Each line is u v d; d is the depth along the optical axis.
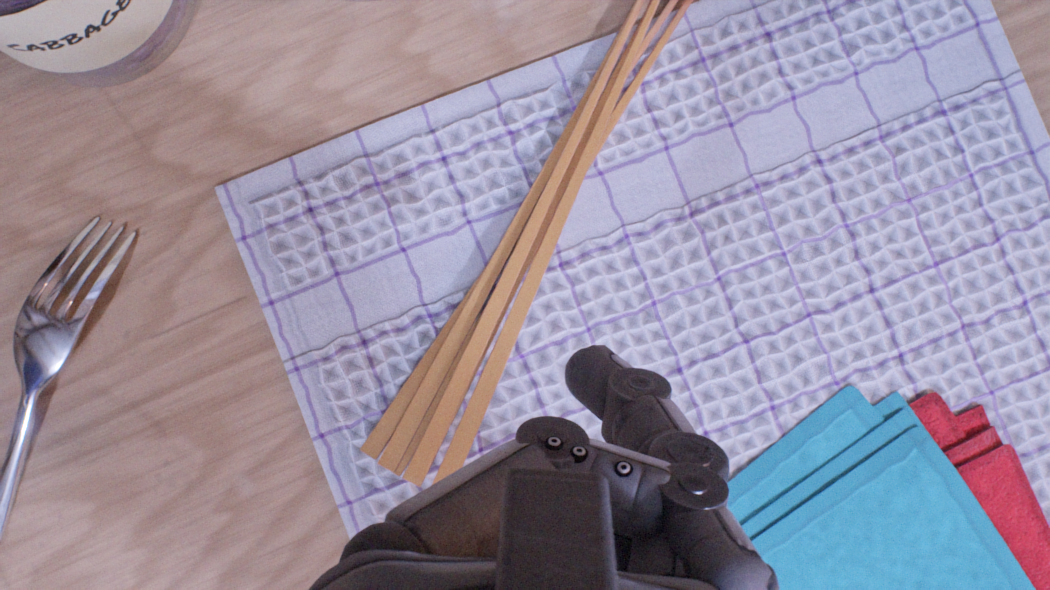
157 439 0.332
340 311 0.334
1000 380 0.338
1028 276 0.340
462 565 0.126
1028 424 0.337
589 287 0.336
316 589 0.132
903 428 0.329
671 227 0.339
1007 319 0.339
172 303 0.335
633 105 0.341
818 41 0.345
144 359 0.333
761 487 0.328
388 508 0.329
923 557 0.320
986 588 0.320
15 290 0.334
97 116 0.339
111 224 0.335
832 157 0.342
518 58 0.344
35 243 0.335
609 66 0.330
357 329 0.333
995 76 0.345
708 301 0.337
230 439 0.332
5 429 0.331
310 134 0.340
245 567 0.329
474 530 0.148
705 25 0.344
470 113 0.340
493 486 0.154
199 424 0.332
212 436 0.332
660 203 0.339
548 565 0.101
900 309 0.339
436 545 0.142
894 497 0.321
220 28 0.342
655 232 0.338
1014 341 0.339
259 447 0.332
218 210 0.338
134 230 0.336
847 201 0.341
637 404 0.199
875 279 0.339
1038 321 0.339
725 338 0.336
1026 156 0.344
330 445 0.330
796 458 0.330
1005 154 0.343
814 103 0.343
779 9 0.345
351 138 0.338
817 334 0.337
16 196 0.336
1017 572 0.320
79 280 0.319
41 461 0.330
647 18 0.333
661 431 0.190
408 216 0.337
